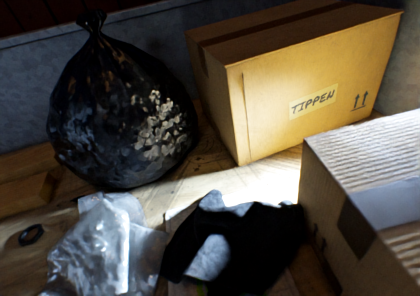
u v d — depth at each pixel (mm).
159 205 535
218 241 407
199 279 401
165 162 565
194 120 624
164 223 497
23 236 523
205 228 433
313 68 485
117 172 524
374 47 509
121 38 693
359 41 487
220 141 672
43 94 725
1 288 446
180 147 597
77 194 602
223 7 721
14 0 805
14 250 505
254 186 533
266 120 524
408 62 541
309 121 576
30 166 667
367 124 332
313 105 547
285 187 518
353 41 481
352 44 485
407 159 276
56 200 598
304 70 480
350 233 265
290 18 562
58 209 574
